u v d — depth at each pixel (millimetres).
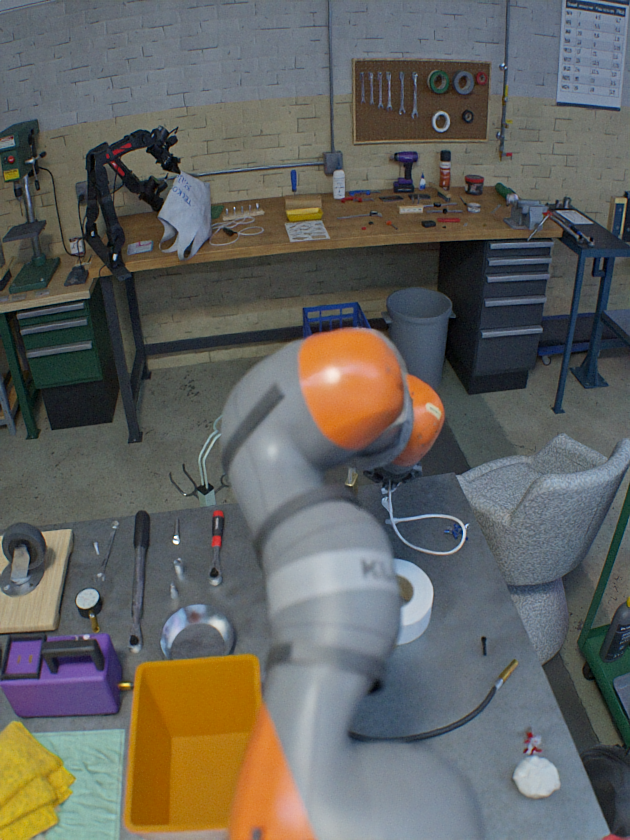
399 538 1328
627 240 3076
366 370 636
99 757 948
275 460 648
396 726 991
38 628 1139
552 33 3046
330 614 534
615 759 1260
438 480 1486
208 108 3059
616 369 3605
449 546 1314
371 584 554
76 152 3051
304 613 542
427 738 965
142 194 2863
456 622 1156
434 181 3438
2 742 907
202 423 3310
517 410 3294
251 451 658
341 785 462
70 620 1183
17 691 950
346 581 548
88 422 3325
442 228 2855
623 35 3068
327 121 3187
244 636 1154
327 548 563
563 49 3095
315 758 475
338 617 533
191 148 3153
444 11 2941
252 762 494
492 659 1083
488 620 1153
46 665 972
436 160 3375
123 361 2971
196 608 1172
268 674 554
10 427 3266
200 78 2971
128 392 3061
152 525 1400
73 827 844
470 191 3311
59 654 931
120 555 1327
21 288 2897
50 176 3088
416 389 1004
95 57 2817
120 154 2371
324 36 2948
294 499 603
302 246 2762
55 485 2941
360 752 503
